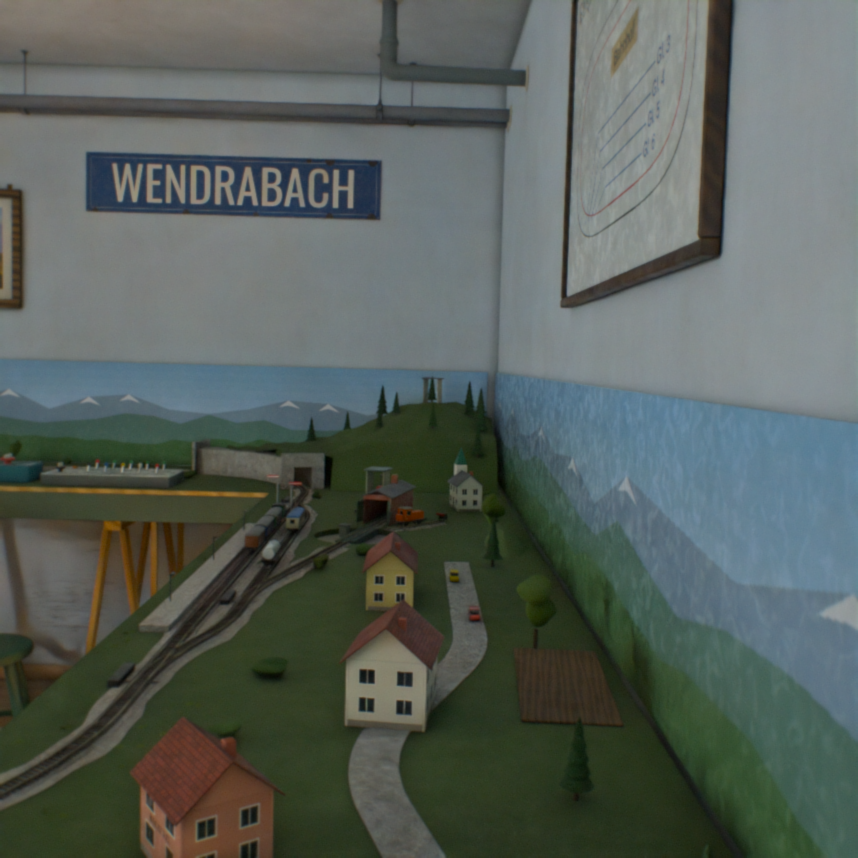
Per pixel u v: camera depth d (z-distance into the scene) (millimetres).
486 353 3798
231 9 3056
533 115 2775
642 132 1329
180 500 3102
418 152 3740
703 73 1044
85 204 3740
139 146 3727
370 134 3733
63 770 999
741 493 891
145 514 3104
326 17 3104
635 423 1331
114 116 3718
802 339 785
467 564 2070
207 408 3790
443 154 3741
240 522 2530
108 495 3099
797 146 807
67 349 3779
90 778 984
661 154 1220
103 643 1443
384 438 3344
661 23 1238
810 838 719
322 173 3738
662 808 952
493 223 3762
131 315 3773
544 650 1455
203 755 806
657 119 1246
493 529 2053
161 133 3724
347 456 3270
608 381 1580
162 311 3773
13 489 3094
